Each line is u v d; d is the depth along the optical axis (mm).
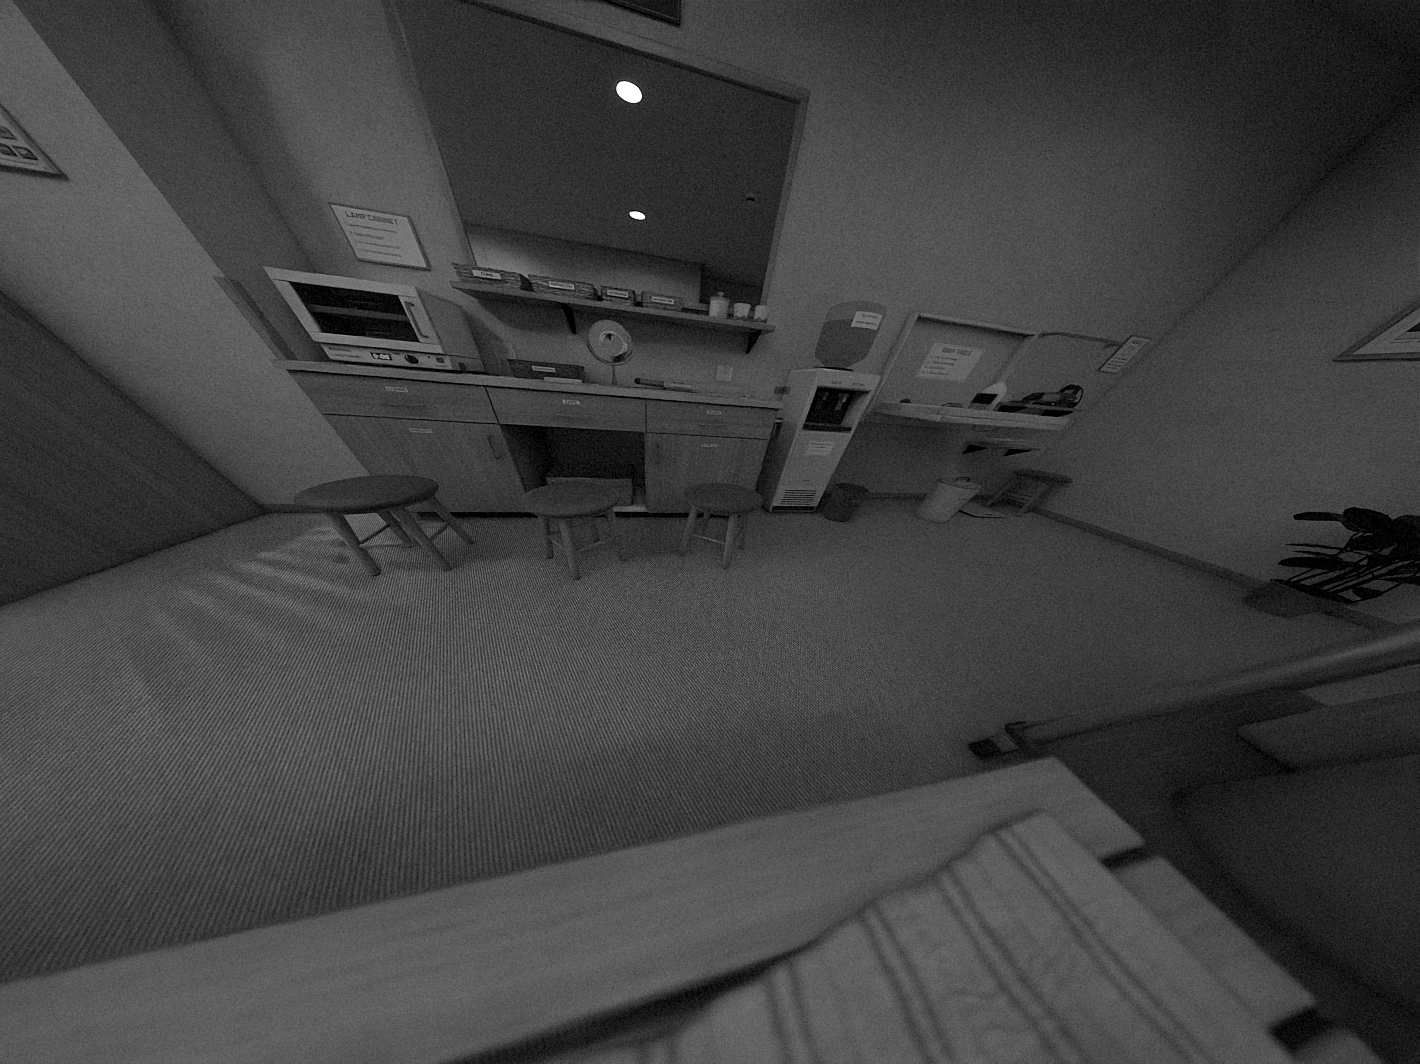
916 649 883
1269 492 1377
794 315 1321
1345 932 318
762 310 1191
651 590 1028
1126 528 1792
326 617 809
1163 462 1660
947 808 259
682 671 749
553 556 1157
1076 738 542
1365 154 1185
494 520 1398
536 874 206
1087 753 519
